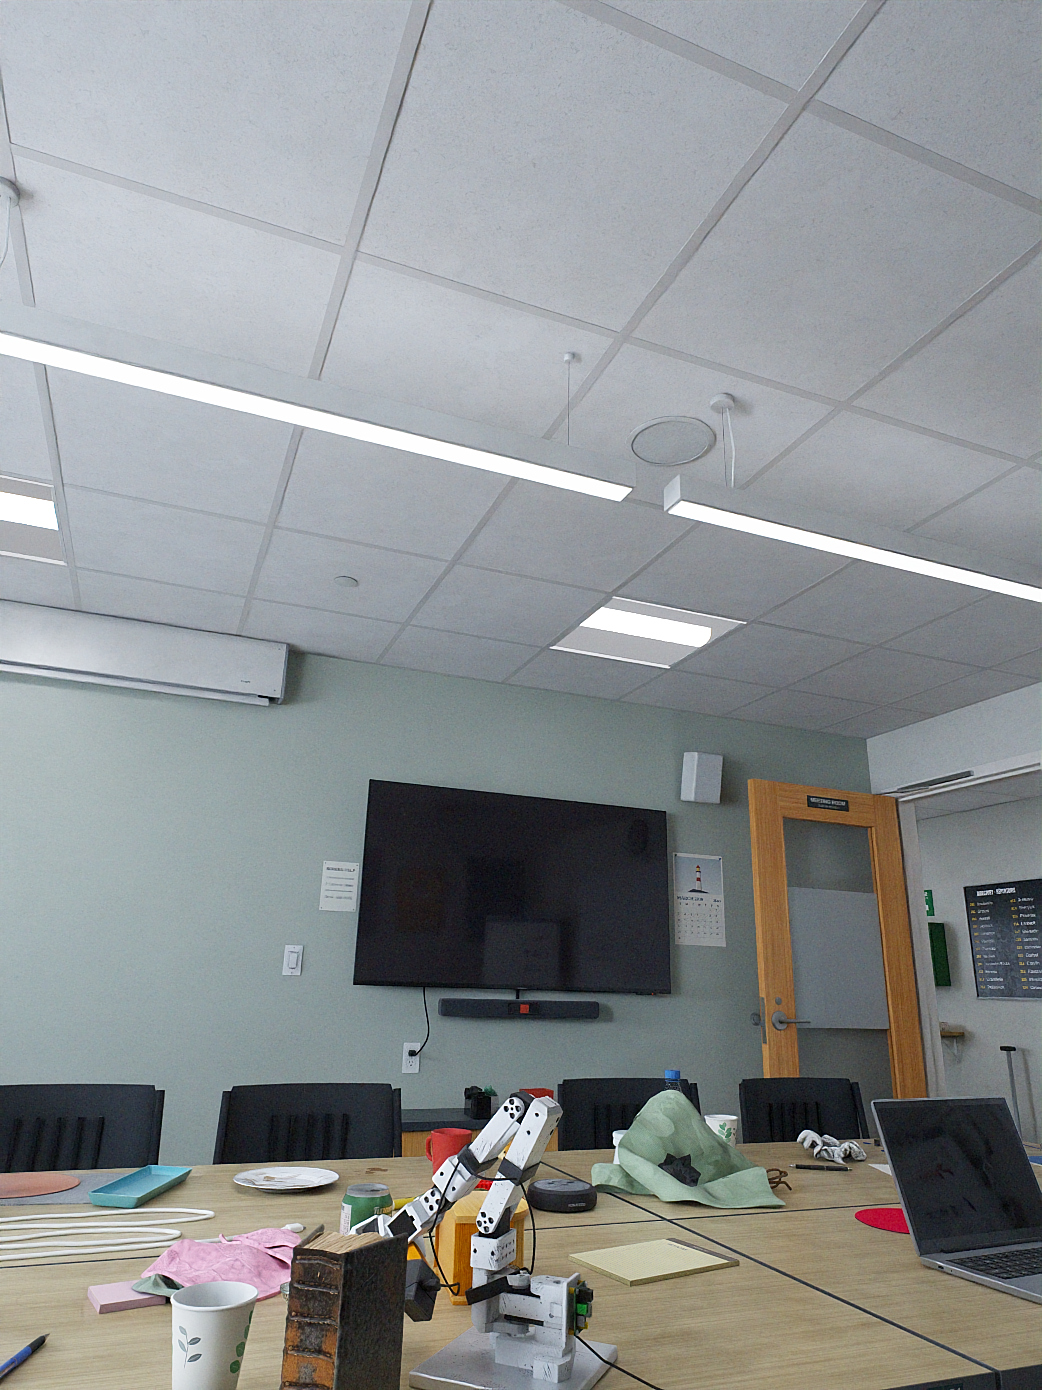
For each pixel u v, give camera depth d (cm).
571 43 138.0
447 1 132.6
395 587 328.4
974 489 255.0
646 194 163.8
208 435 239.9
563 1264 130.3
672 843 438.5
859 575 309.1
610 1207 165.4
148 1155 213.9
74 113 151.4
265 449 245.5
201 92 147.2
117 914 340.1
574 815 414.4
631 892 414.1
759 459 243.7
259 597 340.2
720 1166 187.4
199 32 137.9
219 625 368.1
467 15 134.5
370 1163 199.8
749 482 254.5
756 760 471.4
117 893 342.1
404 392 220.3
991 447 235.5
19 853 333.8
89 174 162.7
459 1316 108.6
